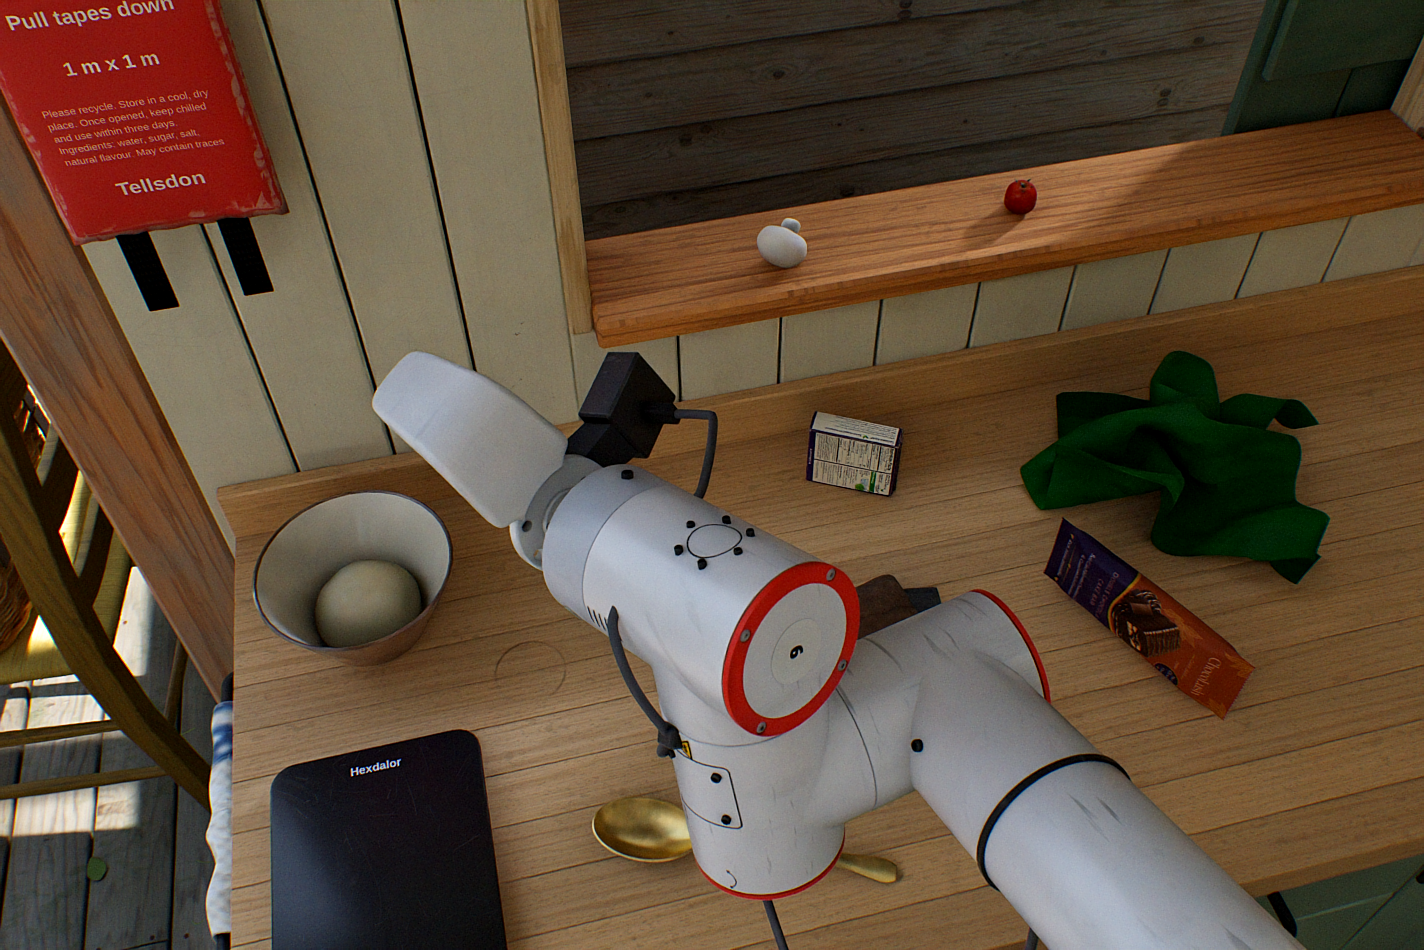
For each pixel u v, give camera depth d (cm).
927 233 116.3
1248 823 99.0
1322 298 131.7
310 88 89.5
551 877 97.0
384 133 93.5
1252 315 131.0
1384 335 135.3
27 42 76.5
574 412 120.0
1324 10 118.0
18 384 135.5
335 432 114.5
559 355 114.1
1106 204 118.8
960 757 57.0
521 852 98.4
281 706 107.4
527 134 96.5
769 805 57.4
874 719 59.5
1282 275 129.9
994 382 129.0
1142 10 197.0
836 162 204.0
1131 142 216.5
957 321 123.3
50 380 102.8
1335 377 131.2
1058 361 129.0
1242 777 101.6
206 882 190.6
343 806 99.3
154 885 190.4
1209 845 97.9
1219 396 129.7
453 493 121.9
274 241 98.1
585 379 117.1
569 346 113.7
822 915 94.7
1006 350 126.1
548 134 96.5
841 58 190.4
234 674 109.5
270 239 97.9
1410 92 125.6
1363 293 132.7
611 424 65.3
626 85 185.1
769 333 118.4
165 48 78.7
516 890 96.4
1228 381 131.1
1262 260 127.4
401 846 97.0
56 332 99.5
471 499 60.0
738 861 59.6
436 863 96.0
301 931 92.8
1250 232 119.5
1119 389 130.6
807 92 192.9
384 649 104.3
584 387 117.8
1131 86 207.5
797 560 52.5
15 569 163.8
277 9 84.8
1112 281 124.4
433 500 122.2
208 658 134.2
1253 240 124.9
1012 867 53.4
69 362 101.9
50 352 100.8
